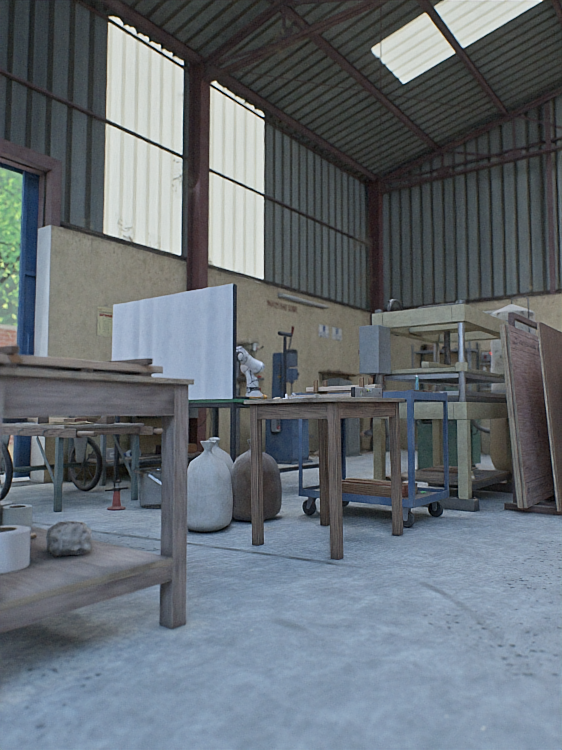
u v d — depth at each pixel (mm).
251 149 8269
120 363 1796
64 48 5916
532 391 4259
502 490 4885
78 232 5844
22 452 5613
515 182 9509
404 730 1240
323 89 8230
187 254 7023
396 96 8370
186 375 4538
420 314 4236
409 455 3354
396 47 7679
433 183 10335
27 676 1491
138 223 6585
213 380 4380
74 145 5962
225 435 7443
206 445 3348
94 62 6199
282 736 1217
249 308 7929
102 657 1606
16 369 1431
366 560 2652
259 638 1741
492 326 4530
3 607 1396
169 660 1587
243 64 6764
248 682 1459
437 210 10262
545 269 9157
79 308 5815
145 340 4876
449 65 8210
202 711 1318
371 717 1292
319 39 7207
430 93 8752
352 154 10046
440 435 5283
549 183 9071
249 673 1509
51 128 5761
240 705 1345
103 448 5302
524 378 4124
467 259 9917
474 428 6544
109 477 5957
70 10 6022
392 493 3194
